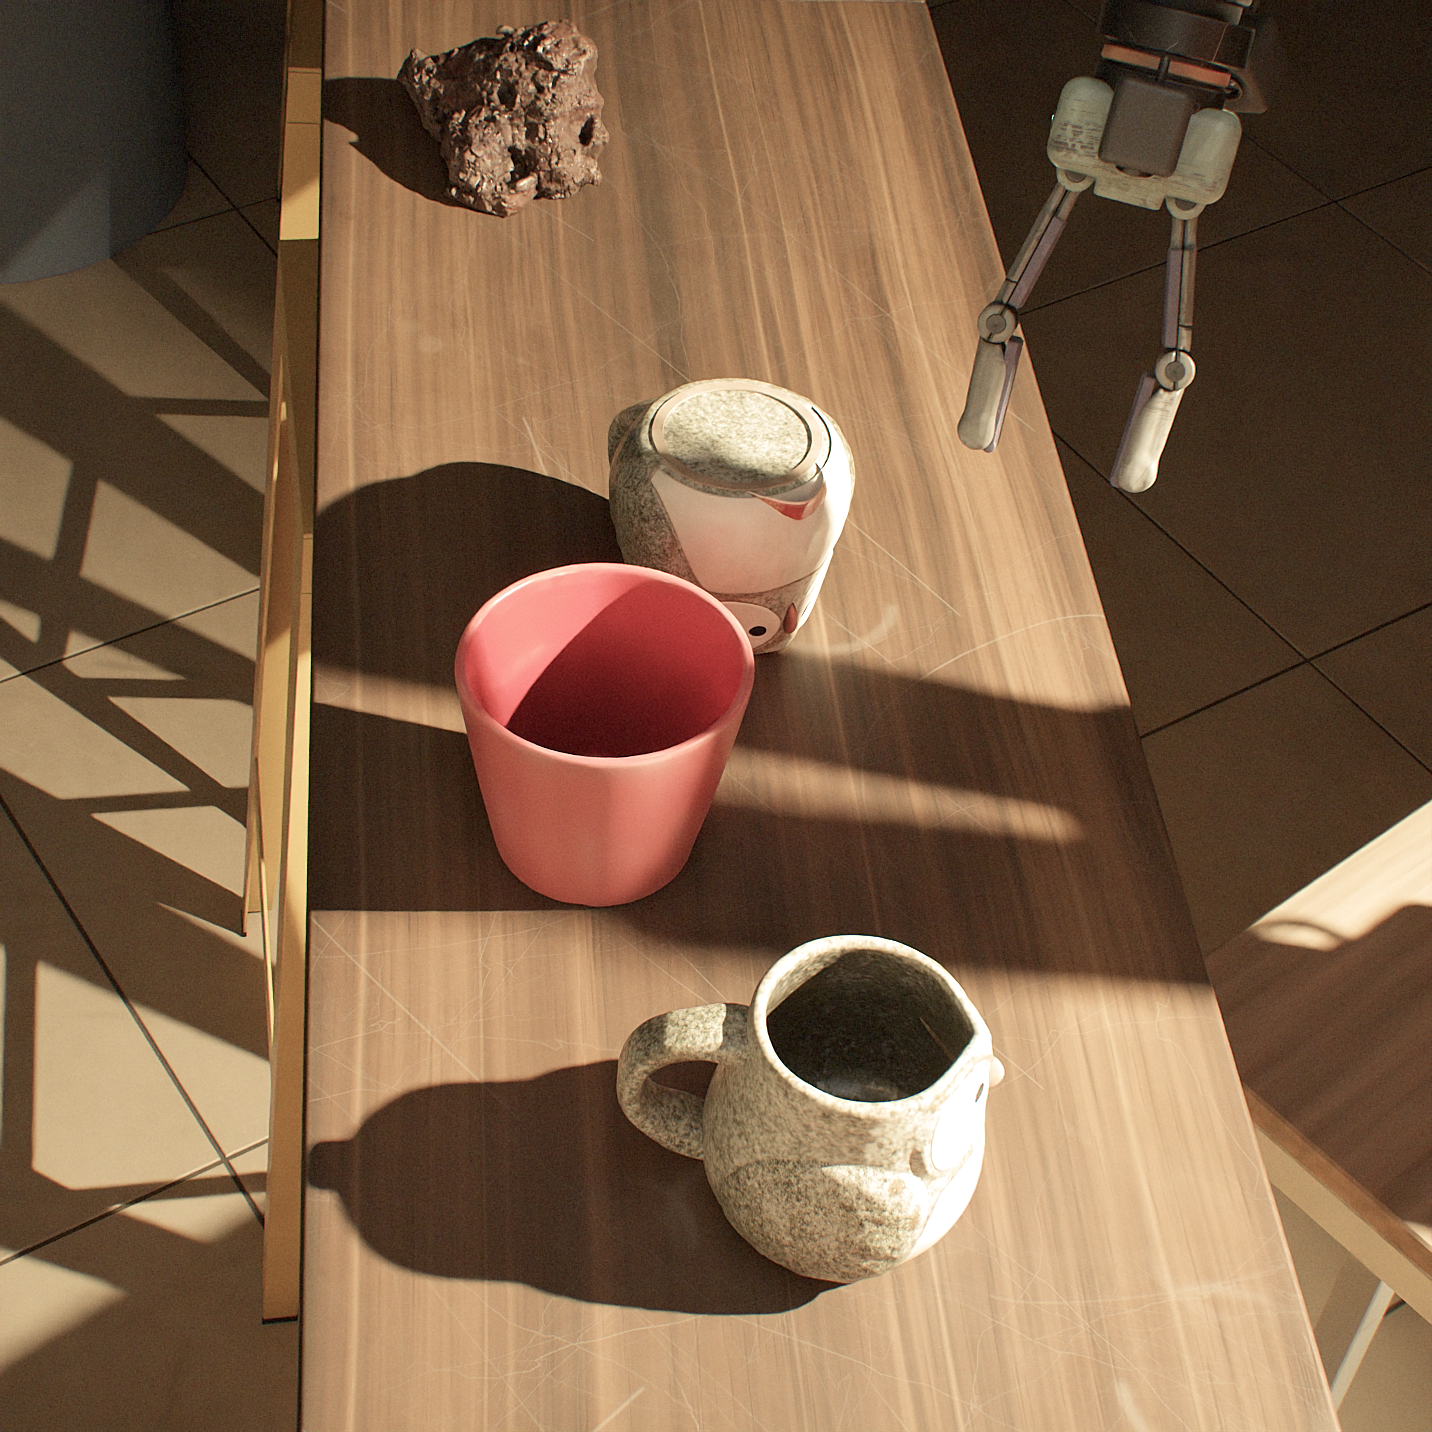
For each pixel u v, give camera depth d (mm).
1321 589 2727
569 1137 918
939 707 1084
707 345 1246
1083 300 3059
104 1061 2189
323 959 966
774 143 1373
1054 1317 881
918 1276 888
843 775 1052
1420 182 3291
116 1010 2228
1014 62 3423
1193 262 797
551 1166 909
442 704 1064
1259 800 2504
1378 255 3170
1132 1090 951
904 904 1006
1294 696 2610
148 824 2379
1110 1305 886
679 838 973
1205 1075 958
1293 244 3173
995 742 1072
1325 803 2507
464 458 1174
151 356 2858
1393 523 2812
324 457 1167
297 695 1618
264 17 3366
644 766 919
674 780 933
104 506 2679
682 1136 883
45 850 2348
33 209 2872
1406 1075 1147
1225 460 2867
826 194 1343
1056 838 1036
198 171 3112
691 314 1262
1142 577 2720
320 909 983
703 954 981
